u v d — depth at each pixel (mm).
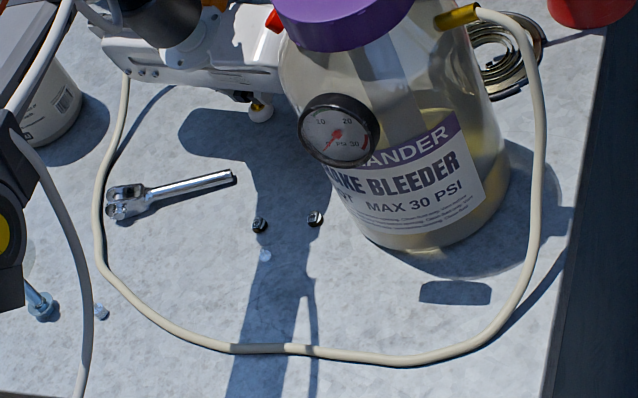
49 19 683
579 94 879
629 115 1021
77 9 706
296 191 922
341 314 829
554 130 865
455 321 790
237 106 1013
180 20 834
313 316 837
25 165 618
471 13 695
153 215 964
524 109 889
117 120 1032
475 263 815
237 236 914
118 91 1088
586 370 864
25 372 904
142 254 940
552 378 758
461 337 780
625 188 1009
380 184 770
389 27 692
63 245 981
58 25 661
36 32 673
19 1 699
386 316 813
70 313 927
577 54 906
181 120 1028
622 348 1013
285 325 841
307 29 690
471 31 966
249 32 849
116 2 806
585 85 882
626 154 1010
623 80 988
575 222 815
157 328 884
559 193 827
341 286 845
